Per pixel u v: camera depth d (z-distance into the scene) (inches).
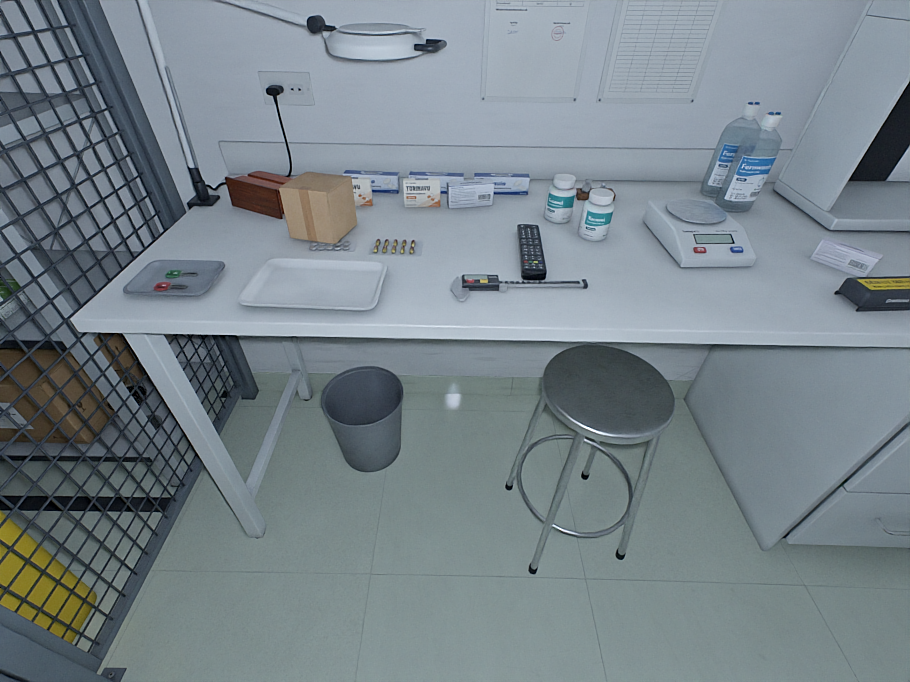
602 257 34.19
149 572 48.62
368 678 41.65
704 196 43.27
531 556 50.23
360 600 46.63
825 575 49.21
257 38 39.27
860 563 50.26
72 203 49.68
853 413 39.78
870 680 42.20
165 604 46.25
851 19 37.86
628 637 44.40
